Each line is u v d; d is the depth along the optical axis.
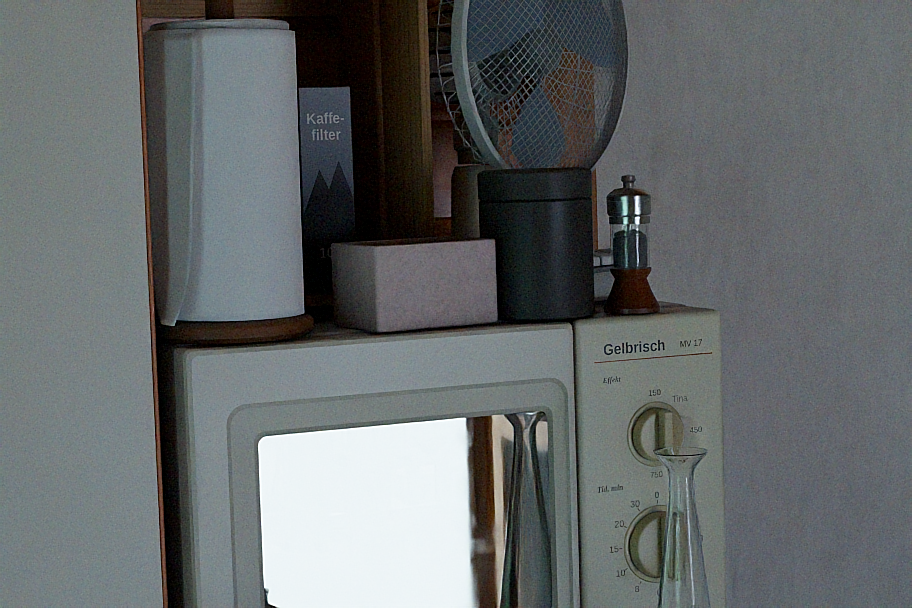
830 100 2.065
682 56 1.990
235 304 1.470
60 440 1.429
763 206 2.041
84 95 1.421
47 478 1.427
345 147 1.651
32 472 1.422
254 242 1.470
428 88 1.650
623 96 1.828
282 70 1.478
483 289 1.561
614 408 1.602
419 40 1.644
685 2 1.987
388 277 1.515
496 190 1.576
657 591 1.629
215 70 1.453
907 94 2.105
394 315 1.520
